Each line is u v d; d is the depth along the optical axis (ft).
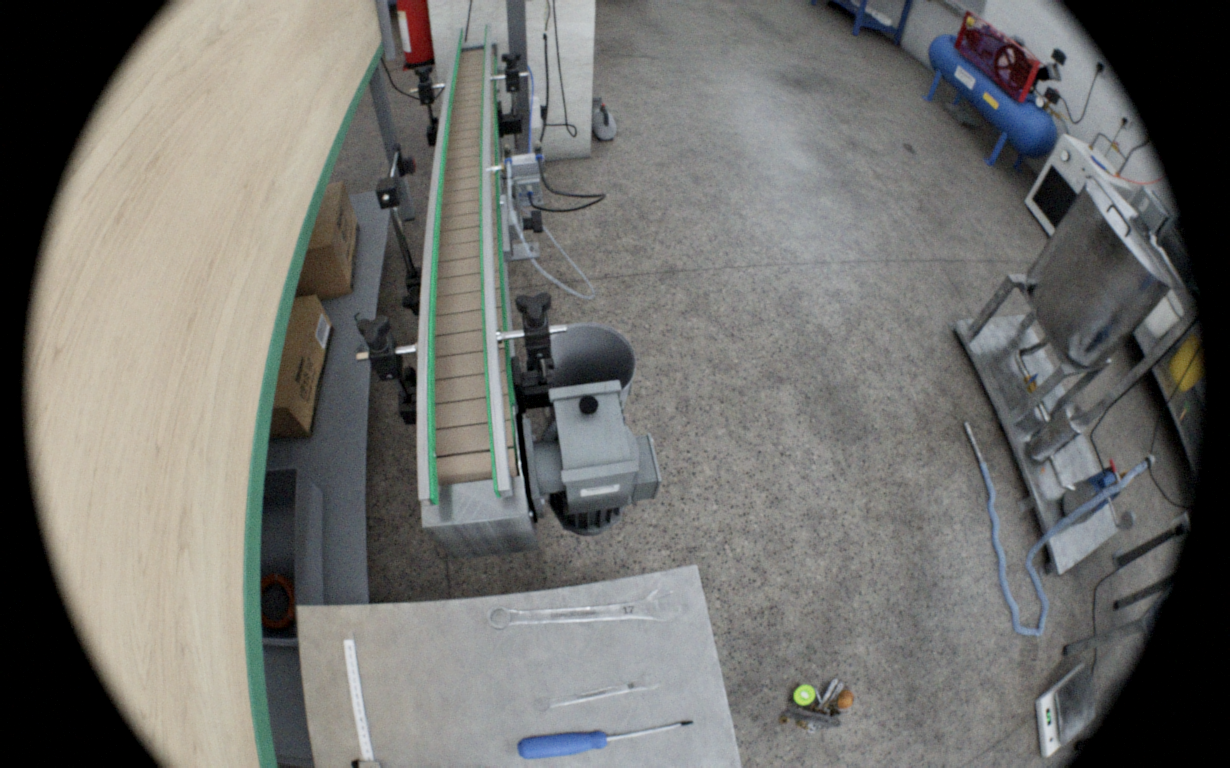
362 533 3.767
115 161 0.943
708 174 7.174
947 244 6.888
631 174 7.062
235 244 1.867
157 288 1.282
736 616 4.151
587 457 2.223
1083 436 4.918
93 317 0.928
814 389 5.362
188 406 1.464
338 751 1.466
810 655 3.959
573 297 5.829
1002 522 4.589
